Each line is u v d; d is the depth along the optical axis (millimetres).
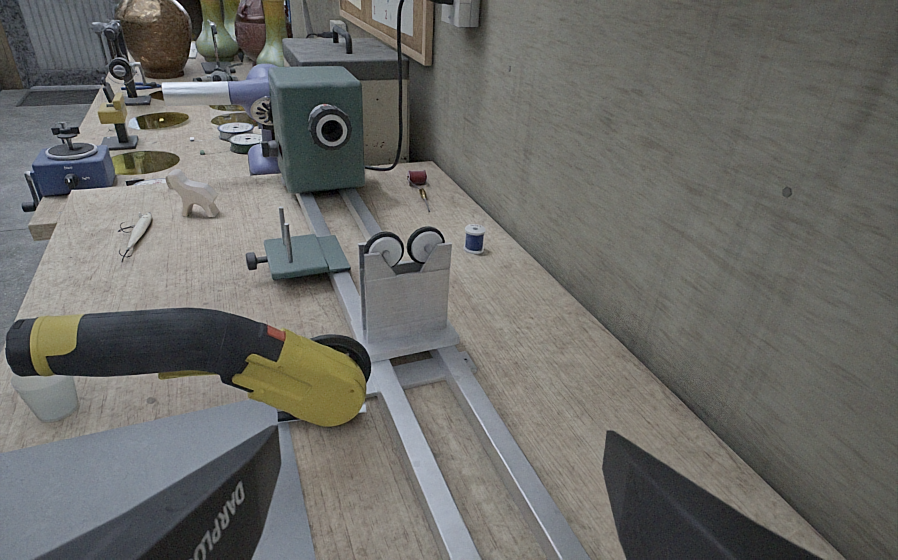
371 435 480
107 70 1389
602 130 600
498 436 460
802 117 392
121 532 79
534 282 715
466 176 961
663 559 95
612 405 529
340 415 452
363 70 992
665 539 94
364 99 1019
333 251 701
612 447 117
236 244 755
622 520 110
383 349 533
